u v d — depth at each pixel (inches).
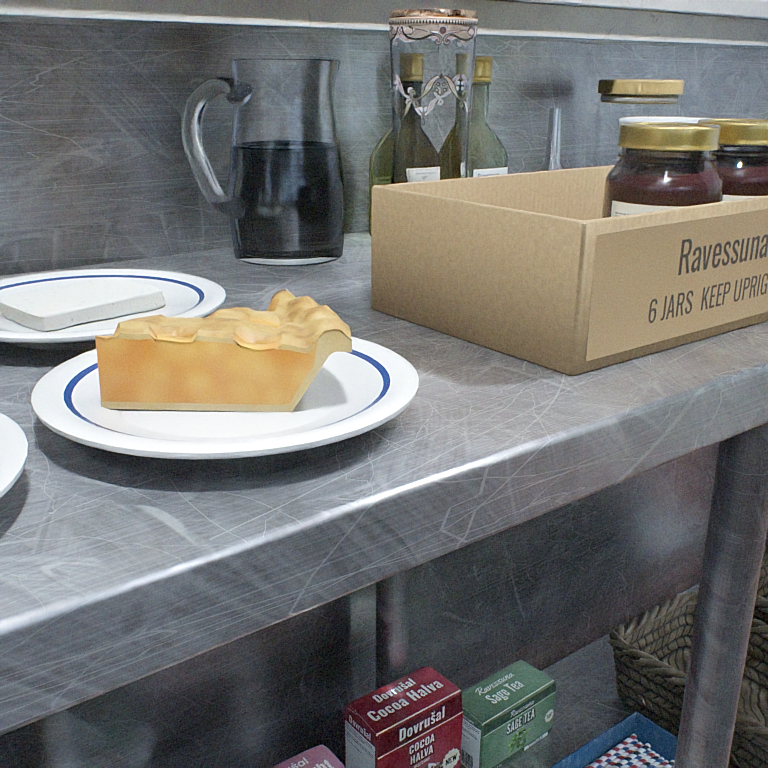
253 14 27.48
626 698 47.71
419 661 47.06
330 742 44.50
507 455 15.64
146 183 31.10
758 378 20.30
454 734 40.60
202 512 13.41
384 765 38.10
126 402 16.21
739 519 24.98
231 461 15.16
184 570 12.08
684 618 51.45
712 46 45.99
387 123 36.68
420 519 14.66
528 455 15.94
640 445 18.07
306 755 38.07
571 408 17.67
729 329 22.92
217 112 32.01
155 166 31.14
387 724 38.12
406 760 38.93
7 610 10.96
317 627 41.84
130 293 22.67
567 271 18.98
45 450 15.53
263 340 16.19
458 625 48.27
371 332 22.65
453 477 14.90
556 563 52.36
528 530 49.85
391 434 16.34
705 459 59.75
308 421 15.89
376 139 36.55
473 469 15.16
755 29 43.49
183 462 15.10
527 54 40.38
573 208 28.72
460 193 25.59
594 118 44.22
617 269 19.40
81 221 30.07
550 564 52.01
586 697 48.55
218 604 12.57
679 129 21.25
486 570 48.49
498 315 20.89
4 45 27.22
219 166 32.62
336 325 16.37
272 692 41.18
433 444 15.92
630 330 20.28
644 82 39.11
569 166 44.04
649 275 20.17
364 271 29.47
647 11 38.43
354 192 36.58
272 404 16.24
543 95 41.67
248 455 13.82
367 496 13.97
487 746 42.39
